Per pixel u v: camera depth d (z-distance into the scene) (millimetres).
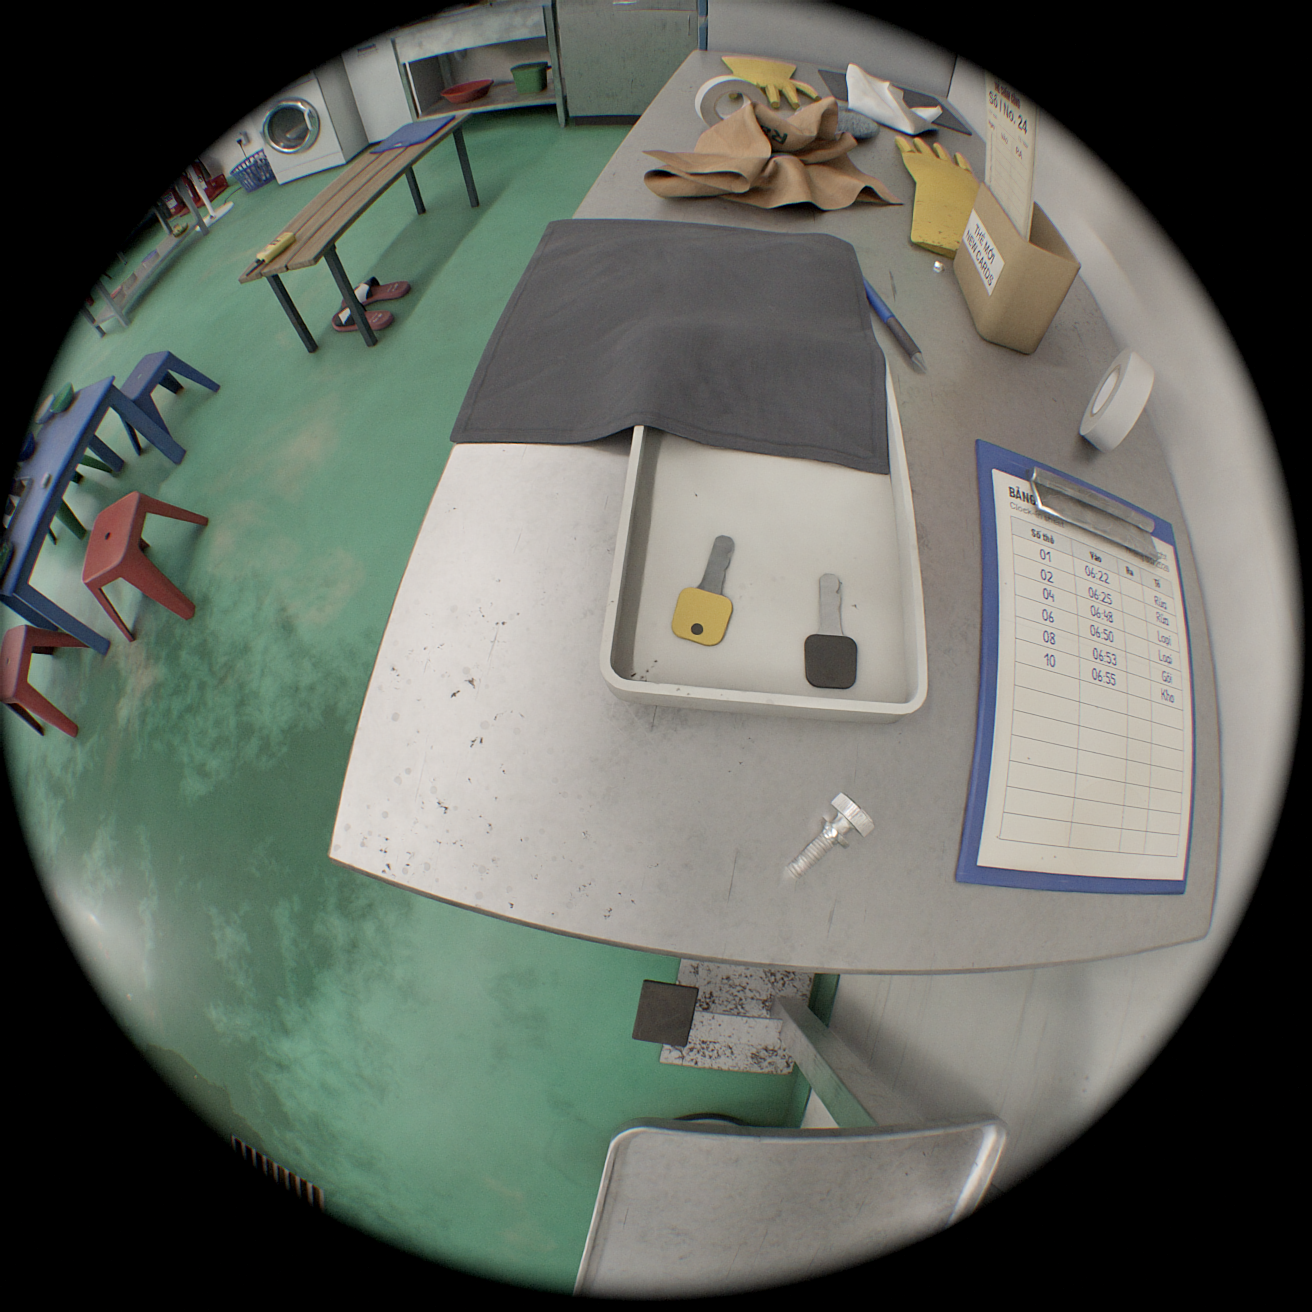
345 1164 749
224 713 1129
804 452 269
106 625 1234
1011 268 251
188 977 893
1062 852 198
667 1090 852
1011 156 199
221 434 1455
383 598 1214
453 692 239
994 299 279
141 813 1036
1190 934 176
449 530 267
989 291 282
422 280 1643
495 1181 764
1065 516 249
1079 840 199
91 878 958
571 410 288
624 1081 861
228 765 1085
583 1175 777
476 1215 722
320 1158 747
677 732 231
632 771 226
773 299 302
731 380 282
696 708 233
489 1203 738
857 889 206
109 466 1419
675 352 279
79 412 978
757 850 214
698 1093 848
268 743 1103
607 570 257
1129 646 229
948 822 213
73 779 1060
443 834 219
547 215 1758
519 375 300
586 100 1967
